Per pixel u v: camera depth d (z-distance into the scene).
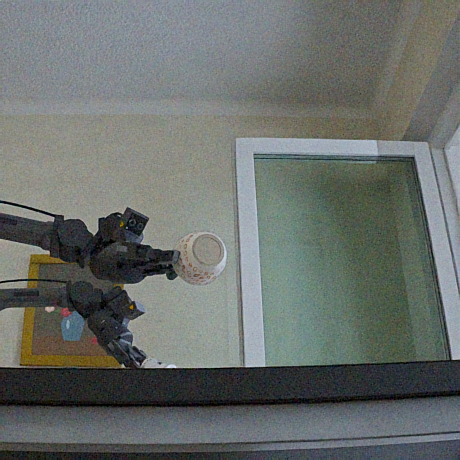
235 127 3.070
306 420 0.600
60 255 1.245
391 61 2.865
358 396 0.603
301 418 0.600
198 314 2.625
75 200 2.829
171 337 2.571
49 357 2.477
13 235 1.212
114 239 1.237
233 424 0.595
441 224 2.520
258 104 3.111
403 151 2.672
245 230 2.448
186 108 3.092
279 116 3.119
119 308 1.602
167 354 2.537
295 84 3.009
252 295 2.328
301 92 3.059
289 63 2.887
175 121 3.063
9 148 2.933
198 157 2.976
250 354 2.225
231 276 2.713
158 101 3.071
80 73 2.887
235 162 2.623
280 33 2.726
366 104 3.142
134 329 2.576
